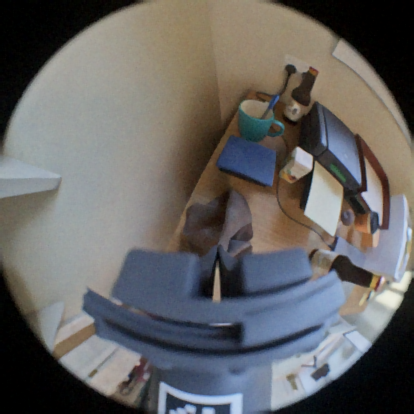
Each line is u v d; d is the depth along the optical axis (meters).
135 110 0.178
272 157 0.231
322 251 0.199
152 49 0.076
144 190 0.358
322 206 0.187
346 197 0.224
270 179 0.213
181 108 0.306
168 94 0.223
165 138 0.330
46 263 0.063
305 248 0.250
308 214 0.191
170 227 0.702
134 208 0.344
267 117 0.239
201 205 0.275
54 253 0.088
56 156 0.069
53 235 0.090
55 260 0.088
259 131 0.242
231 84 0.351
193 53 0.150
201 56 0.178
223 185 0.294
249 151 0.235
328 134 0.142
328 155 0.154
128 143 0.218
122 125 0.174
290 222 0.265
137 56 0.072
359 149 0.145
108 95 0.098
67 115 0.054
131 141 0.223
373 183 0.146
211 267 0.071
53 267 0.079
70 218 0.132
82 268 0.171
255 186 0.285
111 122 0.145
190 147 0.503
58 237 0.102
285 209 0.270
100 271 0.244
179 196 0.640
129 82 0.112
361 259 0.170
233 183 0.292
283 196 0.274
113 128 0.158
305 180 0.269
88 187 0.163
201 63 0.207
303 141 0.237
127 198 0.298
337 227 0.201
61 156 0.079
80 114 0.075
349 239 0.218
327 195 0.187
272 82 0.249
